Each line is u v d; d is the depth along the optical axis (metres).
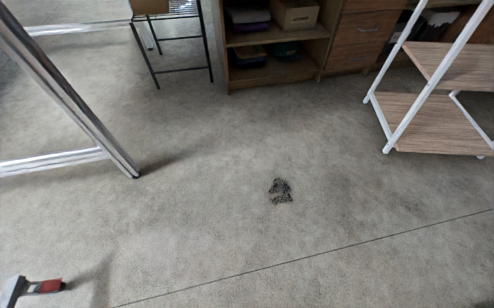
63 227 0.812
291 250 0.770
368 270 0.733
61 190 0.907
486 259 0.758
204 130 1.131
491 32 1.237
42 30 1.384
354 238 0.798
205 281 0.708
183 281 0.707
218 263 0.741
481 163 1.017
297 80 1.405
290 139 1.098
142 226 0.817
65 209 0.856
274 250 0.769
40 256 0.749
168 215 0.845
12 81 1.381
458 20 1.361
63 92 0.556
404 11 1.435
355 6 1.026
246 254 0.760
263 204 0.878
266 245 0.780
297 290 0.695
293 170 0.982
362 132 1.134
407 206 0.879
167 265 0.736
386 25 1.146
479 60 0.887
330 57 1.231
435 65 0.859
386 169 0.990
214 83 1.391
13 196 0.888
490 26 1.234
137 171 0.923
